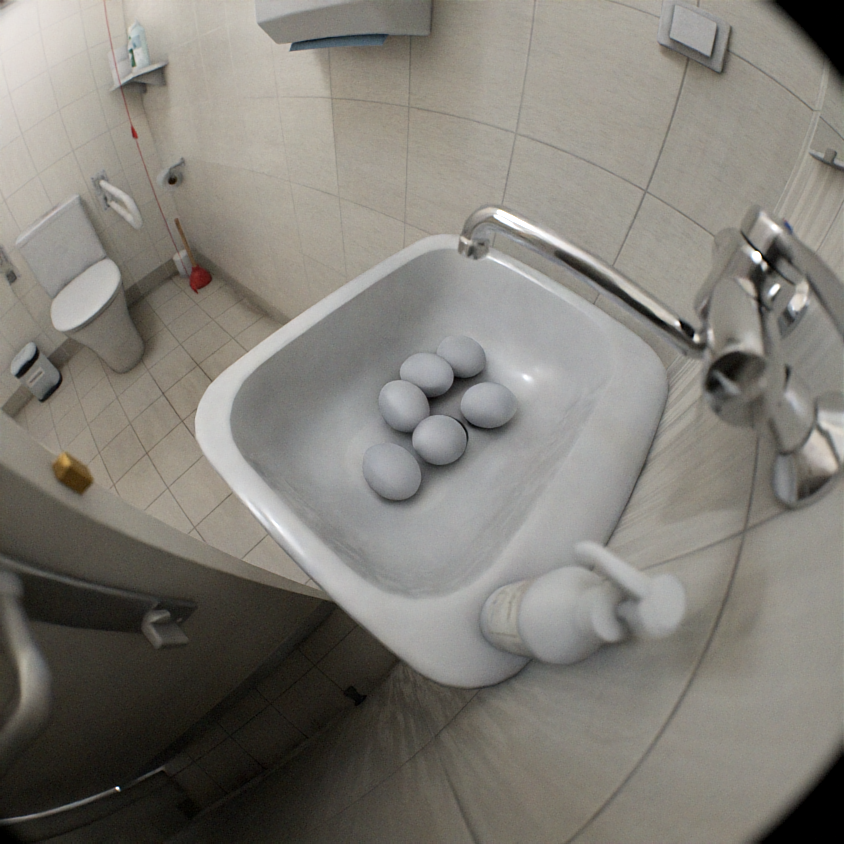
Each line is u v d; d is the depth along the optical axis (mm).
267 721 765
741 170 193
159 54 642
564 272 504
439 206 584
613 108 264
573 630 140
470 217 232
